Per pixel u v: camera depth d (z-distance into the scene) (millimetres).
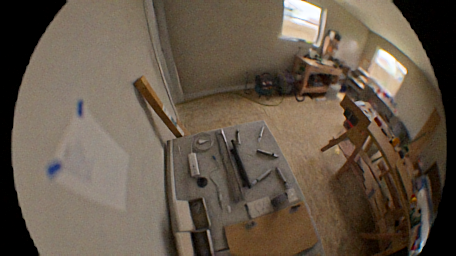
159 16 1030
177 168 771
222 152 824
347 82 2724
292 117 2093
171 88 2043
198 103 2315
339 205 1216
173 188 689
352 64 2342
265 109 2197
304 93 2581
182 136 931
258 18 1440
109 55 280
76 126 171
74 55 110
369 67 1930
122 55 374
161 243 441
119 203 294
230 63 2080
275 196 668
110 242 187
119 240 224
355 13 829
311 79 2350
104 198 235
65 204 99
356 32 1405
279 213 597
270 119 2054
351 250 825
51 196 65
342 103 1054
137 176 453
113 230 221
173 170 762
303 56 2061
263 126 937
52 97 77
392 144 698
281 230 545
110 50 278
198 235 544
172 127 834
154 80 833
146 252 314
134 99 518
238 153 795
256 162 791
